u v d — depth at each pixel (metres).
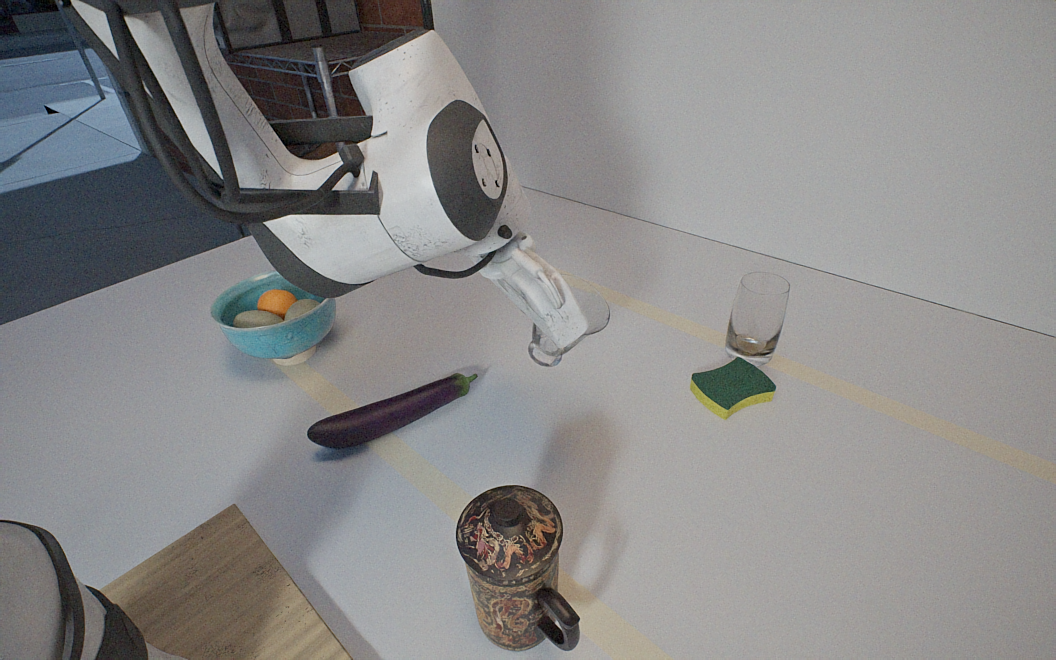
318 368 0.816
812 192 0.925
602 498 0.597
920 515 0.559
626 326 0.864
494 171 0.387
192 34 0.278
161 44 0.268
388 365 0.813
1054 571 0.504
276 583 0.519
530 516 0.422
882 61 0.779
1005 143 0.728
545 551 0.409
